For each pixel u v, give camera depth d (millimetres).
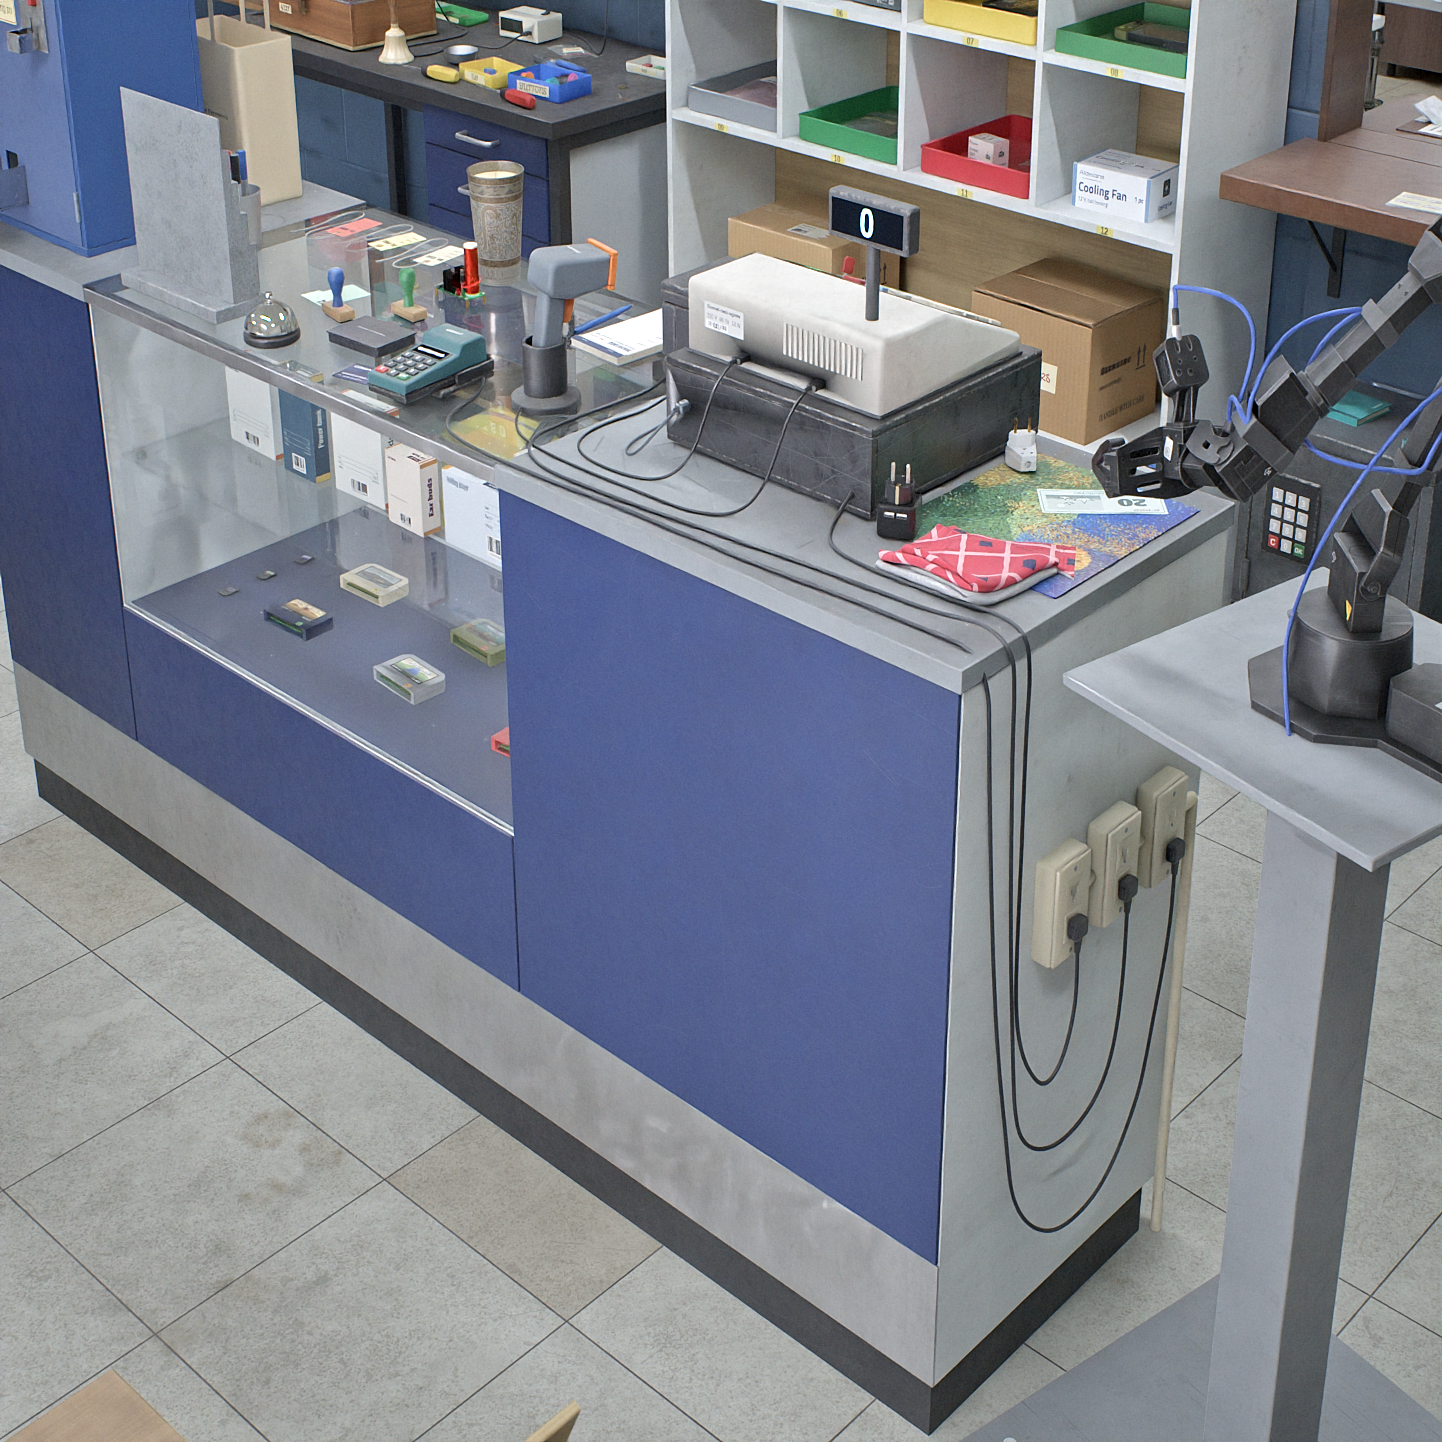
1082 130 4183
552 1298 3023
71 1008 3577
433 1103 3376
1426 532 3821
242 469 3792
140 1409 1679
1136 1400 2851
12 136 3633
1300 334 4218
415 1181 3225
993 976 2585
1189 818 2872
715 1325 2981
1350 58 4047
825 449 2723
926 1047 2597
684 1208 3034
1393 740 2229
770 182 5023
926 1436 2816
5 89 3607
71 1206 3177
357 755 3292
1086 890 2662
